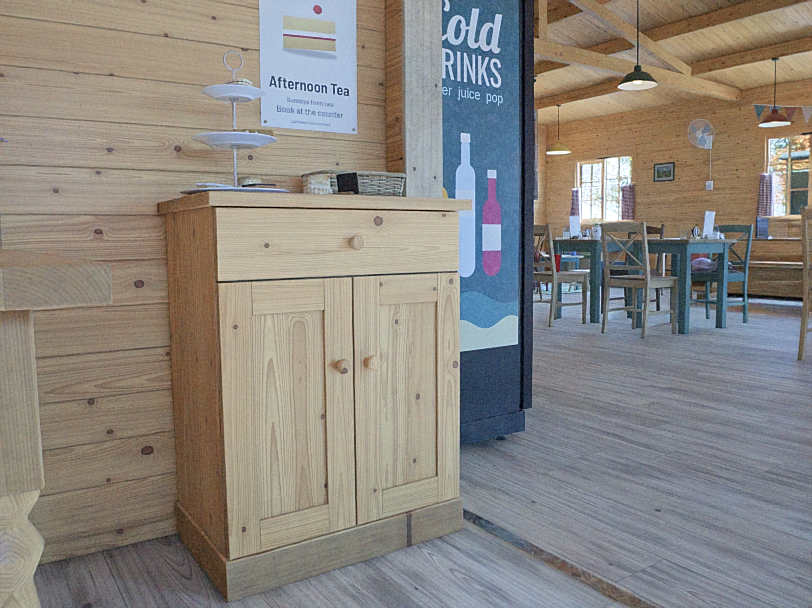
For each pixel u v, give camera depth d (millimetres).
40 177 1470
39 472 440
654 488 1979
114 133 1552
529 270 2458
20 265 388
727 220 8999
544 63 9071
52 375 1513
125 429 1614
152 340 1637
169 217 1594
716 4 6850
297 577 1452
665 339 4897
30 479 437
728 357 4128
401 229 1548
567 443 2437
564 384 3427
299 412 1441
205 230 1357
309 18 1809
